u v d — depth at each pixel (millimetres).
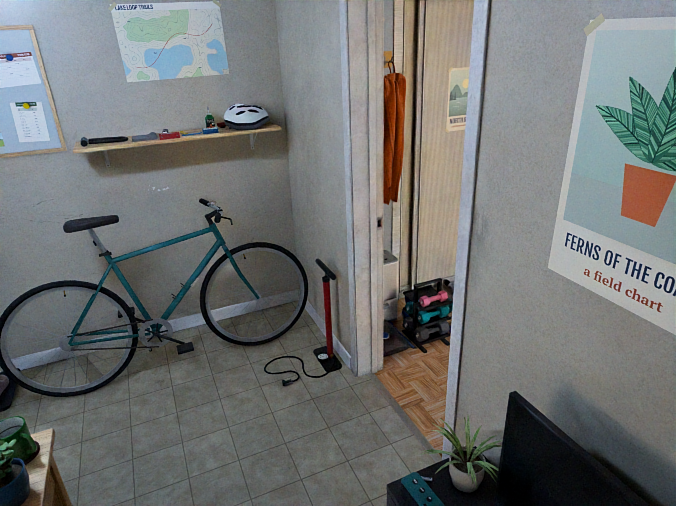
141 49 2561
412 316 2955
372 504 1990
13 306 2410
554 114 1115
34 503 1142
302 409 2511
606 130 1001
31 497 1158
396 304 3154
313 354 2940
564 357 1239
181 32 2609
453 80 3065
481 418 1651
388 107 2754
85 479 2156
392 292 3105
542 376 1329
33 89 2421
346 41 2000
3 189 2535
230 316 3365
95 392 2692
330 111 2327
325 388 2654
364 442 2293
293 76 2715
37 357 2916
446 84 3055
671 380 980
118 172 2737
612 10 939
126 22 2489
